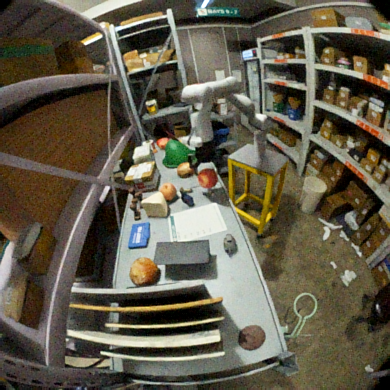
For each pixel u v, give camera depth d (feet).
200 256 1.431
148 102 4.553
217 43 8.208
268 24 5.434
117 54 2.798
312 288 3.206
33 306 0.624
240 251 1.655
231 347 0.952
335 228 4.207
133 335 0.855
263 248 4.577
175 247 1.550
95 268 2.326
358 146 3.307
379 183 2.500
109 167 2.354
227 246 1.605
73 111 1.963
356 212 3.859
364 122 2.424
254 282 1.366
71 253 1.172
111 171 2.383
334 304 2.587
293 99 5.852
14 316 0.422
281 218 5.231
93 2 2.100
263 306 1.168
